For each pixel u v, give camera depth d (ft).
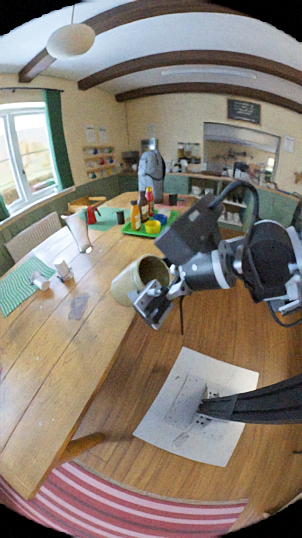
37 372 0.999
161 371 3.067
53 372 1.026
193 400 1.442
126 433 1.975
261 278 0.402
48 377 0.982
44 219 4.611
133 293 0.737
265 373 2.542
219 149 17.547
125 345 3.617
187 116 5.855
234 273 0.492
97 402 2.499
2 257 3.596
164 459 1.472
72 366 1.091
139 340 3.711
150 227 2.606
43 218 4.655
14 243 3.714
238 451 1.285
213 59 1.357
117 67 2.311
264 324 3.586
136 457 1.535
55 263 1.787
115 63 2.130
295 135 3.614
